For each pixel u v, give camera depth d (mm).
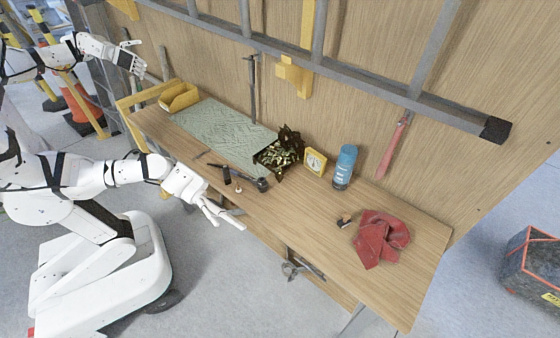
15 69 980
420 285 785
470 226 884
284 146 1149
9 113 704
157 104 1394
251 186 1026
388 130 877
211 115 1343
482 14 564
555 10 495
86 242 1226
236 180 1045
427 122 776
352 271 806
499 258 1766
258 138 1230
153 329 1399
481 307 1544
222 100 1445
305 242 868
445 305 1543
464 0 570
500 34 564
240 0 824
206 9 1112
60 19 3338
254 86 1121
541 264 1710
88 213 1001
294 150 1123
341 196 1010
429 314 1506
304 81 936
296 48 849
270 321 1448
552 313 1502
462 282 1642
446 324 1473
